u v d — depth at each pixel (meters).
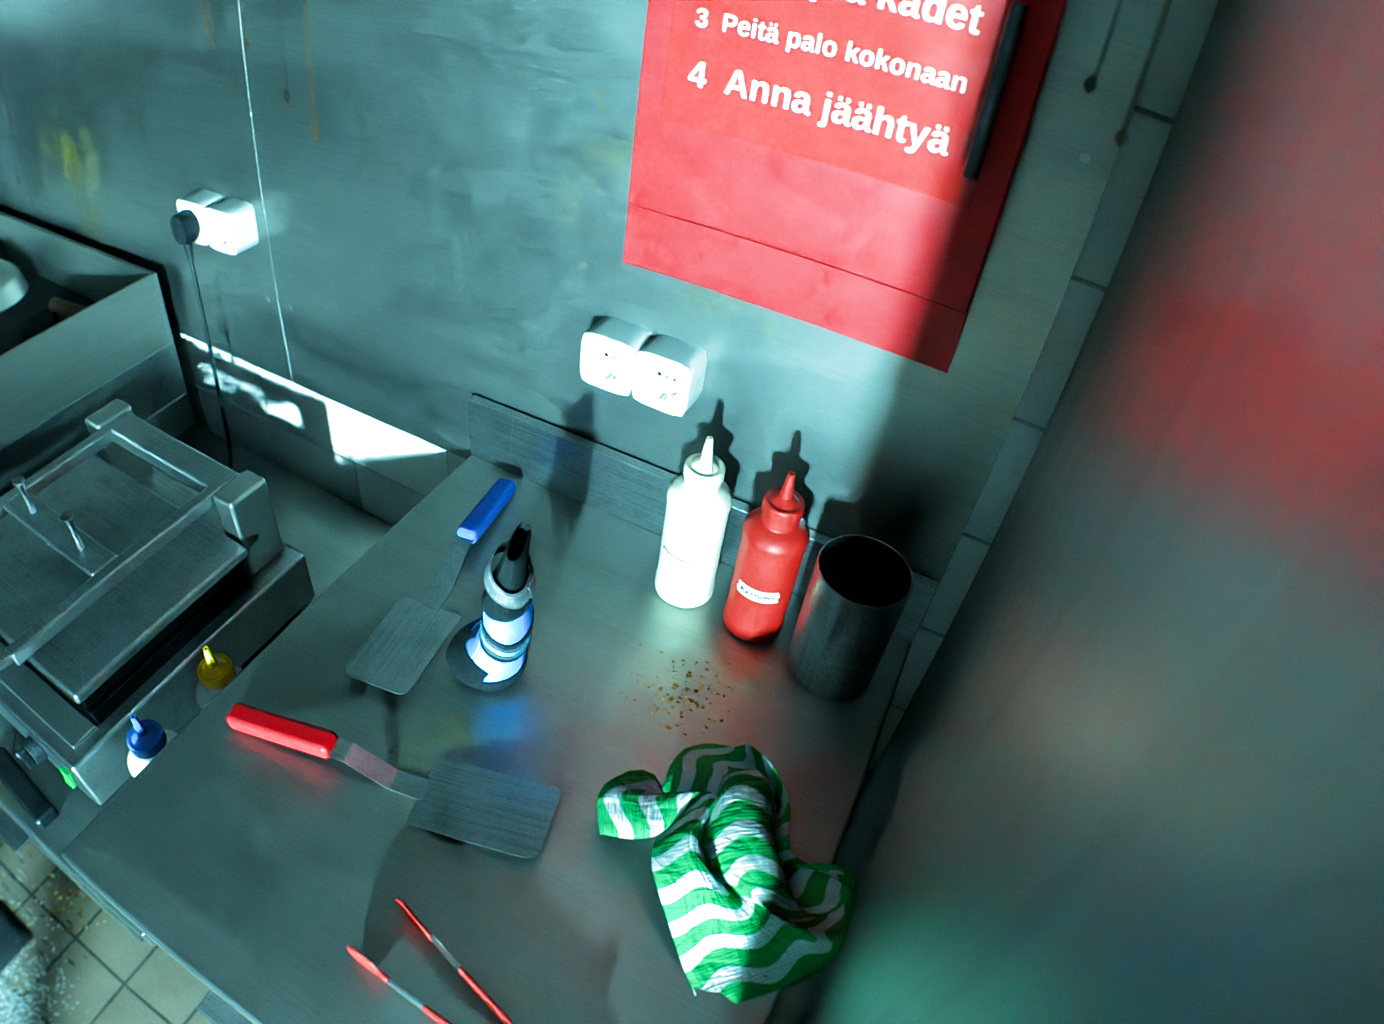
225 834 0.666
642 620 0.925
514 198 0.854
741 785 0.718
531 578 0.753
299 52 0.853
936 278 0.667
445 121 0.831
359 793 0.721
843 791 0.791
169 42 0.926
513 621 0.752
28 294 1.299
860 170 0.642
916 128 0.602
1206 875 0.153
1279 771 0.142
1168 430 0.317
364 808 0.711
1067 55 0.555
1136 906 0.179
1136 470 0.348
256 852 0.660
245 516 0.994
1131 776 0.220
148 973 1.270
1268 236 0.256
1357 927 0.100
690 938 0.650
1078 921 0.210
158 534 0.914
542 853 0.706
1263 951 0.121
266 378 1.249
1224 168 0.344
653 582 0.969
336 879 0.657
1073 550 0.421
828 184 0.661
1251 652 0.176
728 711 0.847
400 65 0.811
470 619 0.893
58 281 1.332
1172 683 0.218
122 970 1.262
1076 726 0.295
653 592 0.958
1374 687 0.121
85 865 0.615
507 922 0.654
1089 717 0.283
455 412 1.090
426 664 0.827
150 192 1.118
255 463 1.367
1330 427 0.171
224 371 1.296
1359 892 0.103
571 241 0.856
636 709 0.836
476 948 0.633
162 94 0.987
